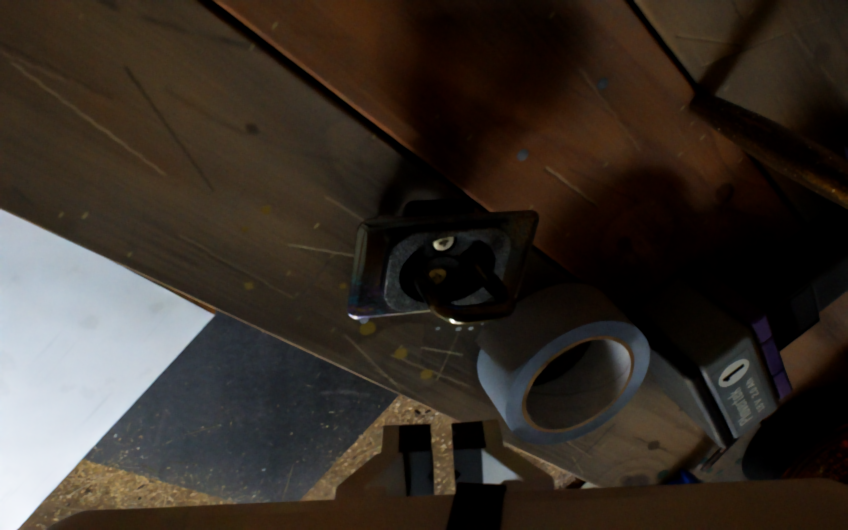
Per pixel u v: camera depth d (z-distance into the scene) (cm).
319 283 43.6
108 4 31.6
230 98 35.6
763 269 53.1
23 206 35.1
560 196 46.3
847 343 68.2
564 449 61.9
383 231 36.7
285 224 40.6
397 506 17.5
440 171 42.2
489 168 43.2
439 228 37.5
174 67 33.9
